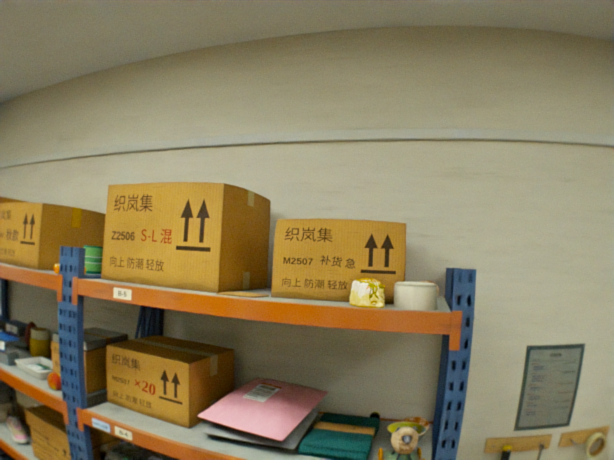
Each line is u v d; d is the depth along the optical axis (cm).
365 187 151.3
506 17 133.7
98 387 141.3
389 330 93.6
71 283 123.0
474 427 130.3
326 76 160.2
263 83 167.9
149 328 166.4
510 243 134.3
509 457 119.3
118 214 130.8
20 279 132.0
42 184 202.8
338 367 147.3
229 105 171.4
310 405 123.8
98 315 181.6
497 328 132.6
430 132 144.2
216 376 136.7
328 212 154.4
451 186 142.4
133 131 185.6
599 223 124.5
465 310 89.0
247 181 165.2
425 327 91.3
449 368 88.6
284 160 161.6
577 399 119.3
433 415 135.4
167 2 140.2
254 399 120.8
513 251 133.7
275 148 163.2
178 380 122.0
